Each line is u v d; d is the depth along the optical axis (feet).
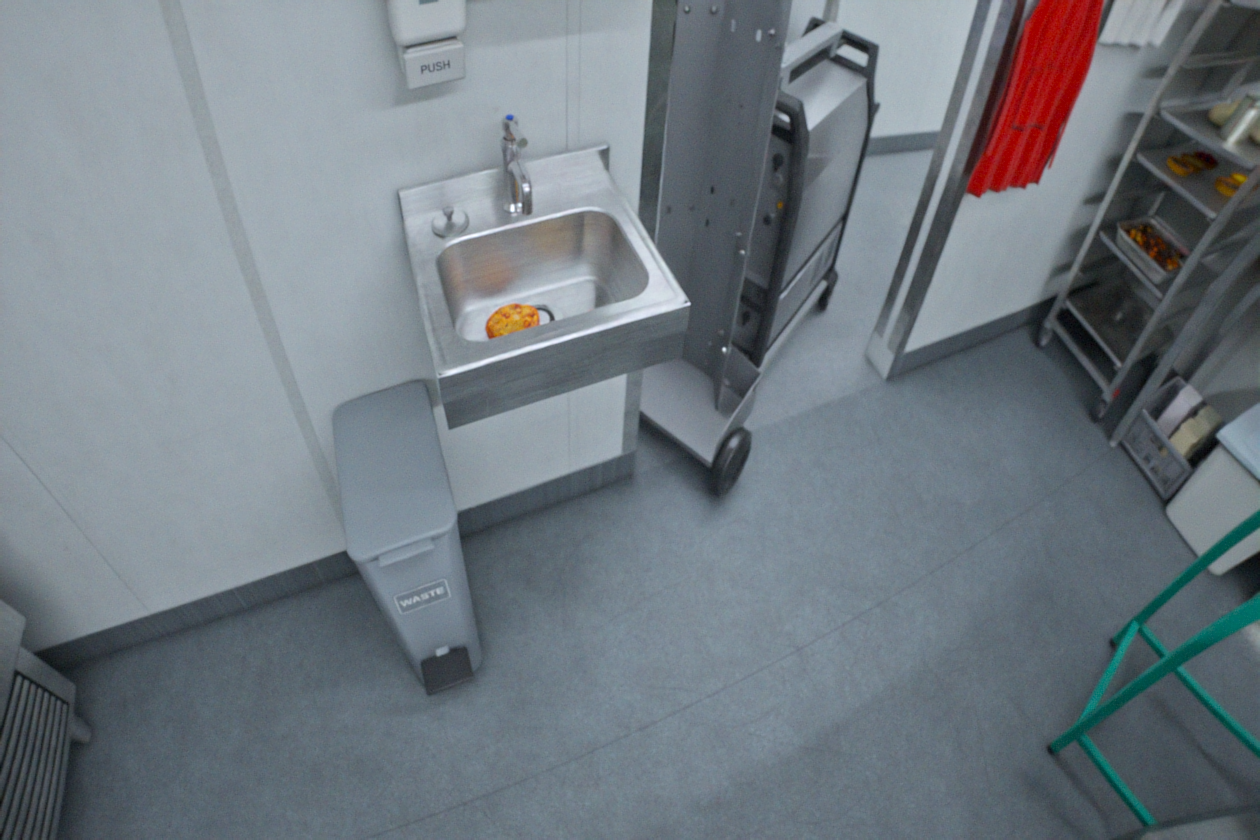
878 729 4.801
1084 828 4.214
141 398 3.435
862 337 7.485
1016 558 5.764
